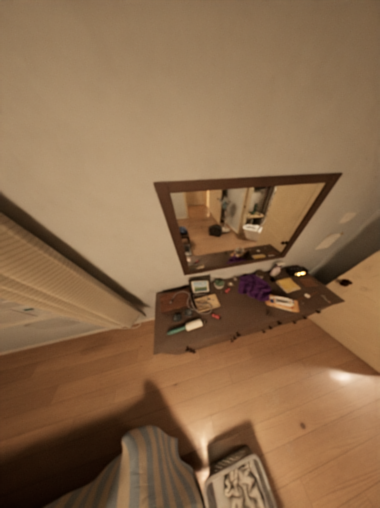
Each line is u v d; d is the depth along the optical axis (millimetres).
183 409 1009
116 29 262
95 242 613
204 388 1100
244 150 473
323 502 727
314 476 787
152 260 798
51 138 348
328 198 751
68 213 493
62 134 347
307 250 1176
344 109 450
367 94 434
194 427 940
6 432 938
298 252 1164
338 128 490
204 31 285
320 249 1222
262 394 1065
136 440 696
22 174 386
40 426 957
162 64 303
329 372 1167
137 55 288
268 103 394
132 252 712
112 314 855
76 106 319
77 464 833
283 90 381
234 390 1087
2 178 382
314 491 752
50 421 974
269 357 1263
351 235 1143
